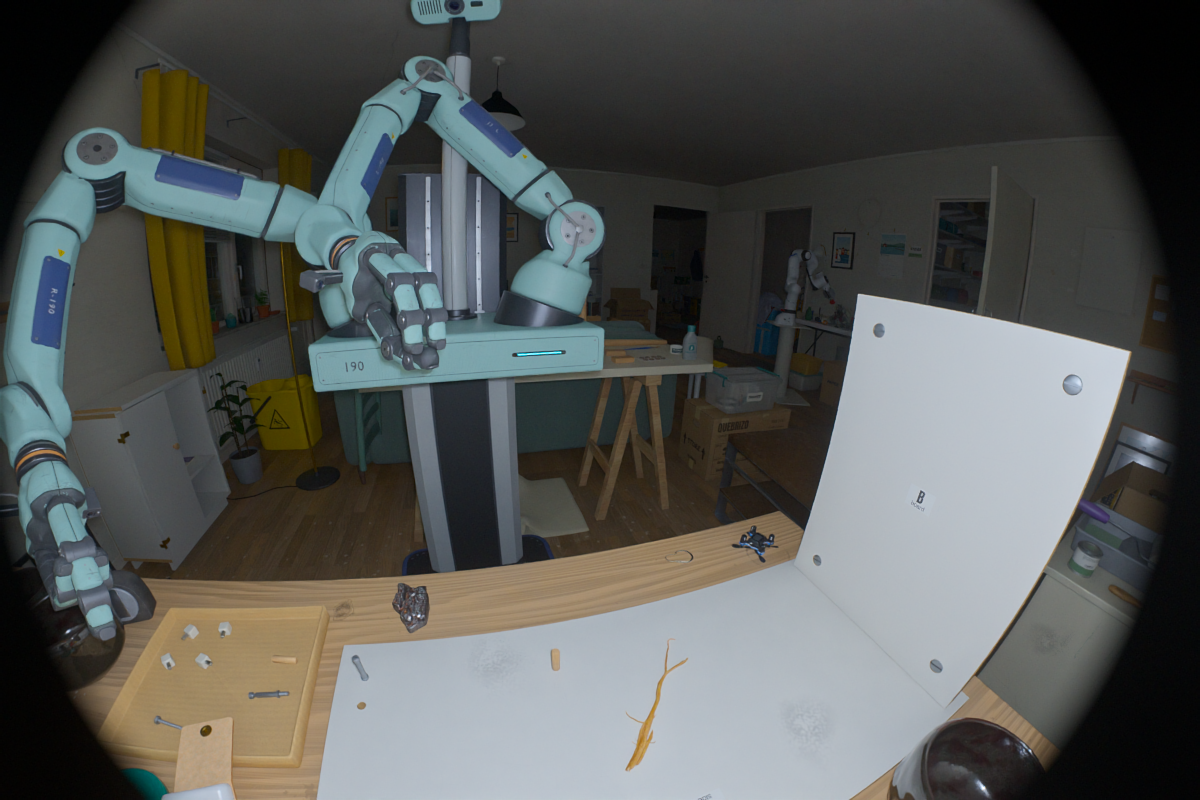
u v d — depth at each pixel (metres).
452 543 1.081
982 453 0.252
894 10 1.107
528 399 2.107
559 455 2.492
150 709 0.214
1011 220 1.743
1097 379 0.160
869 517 0.371
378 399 1.740
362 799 0.203
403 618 0.395
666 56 1.982
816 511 0.449
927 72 1.490
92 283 1.040
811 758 0.240
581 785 0.237
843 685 0.303
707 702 0.308
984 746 0.178
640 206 5.553
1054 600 0.527
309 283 0.388
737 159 4.102
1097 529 0.608
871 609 0.356
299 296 3.076
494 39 1.808
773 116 2.697
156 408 1.167
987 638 0.226
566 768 0.251
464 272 0.793
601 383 2.035
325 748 0.235
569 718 0.296
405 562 1.156
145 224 1.260
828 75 1.864
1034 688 0.517
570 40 1.848
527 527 1.779
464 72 0.656
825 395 3.551
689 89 2.428
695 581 0.492
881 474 0.357
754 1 1.324
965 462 0.267
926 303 2.938
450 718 0.286
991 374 0.243
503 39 1.815
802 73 1.918
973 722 0.185
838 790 0.208
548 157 4.552
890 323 0.339
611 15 1.583
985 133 1.911
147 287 1.410
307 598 0.413
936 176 2.569
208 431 1.567
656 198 5.576
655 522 1.843
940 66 1.388
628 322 2.302
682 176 5.272
